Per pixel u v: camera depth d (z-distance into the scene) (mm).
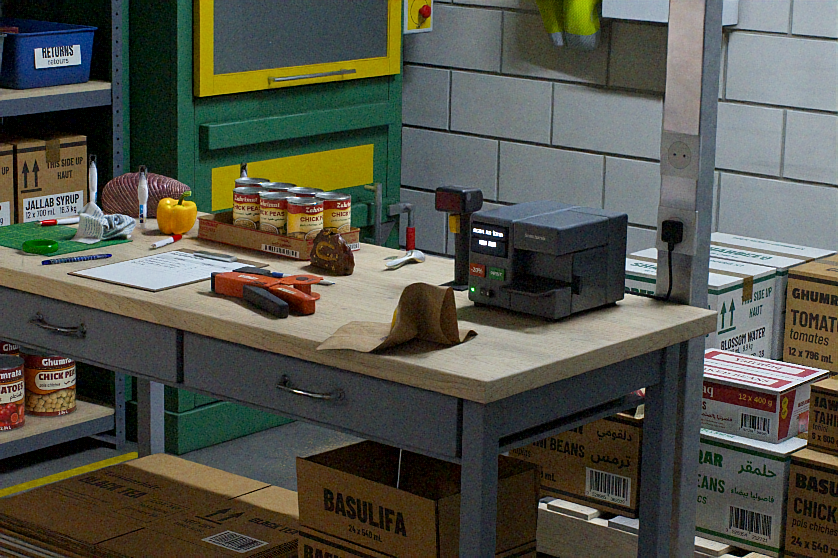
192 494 4387
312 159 6075
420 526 3645
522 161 6375
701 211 3785
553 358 3389
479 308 3728
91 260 4058
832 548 4592
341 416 3534
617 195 6165
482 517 3372
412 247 6362
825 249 5739
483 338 3511
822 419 4629
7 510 4261
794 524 4647
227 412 5947
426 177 6635
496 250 3683
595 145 6189
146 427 4677
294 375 3592
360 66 6123
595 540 4954
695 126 3742
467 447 3363
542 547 5064
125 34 5693
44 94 5470
